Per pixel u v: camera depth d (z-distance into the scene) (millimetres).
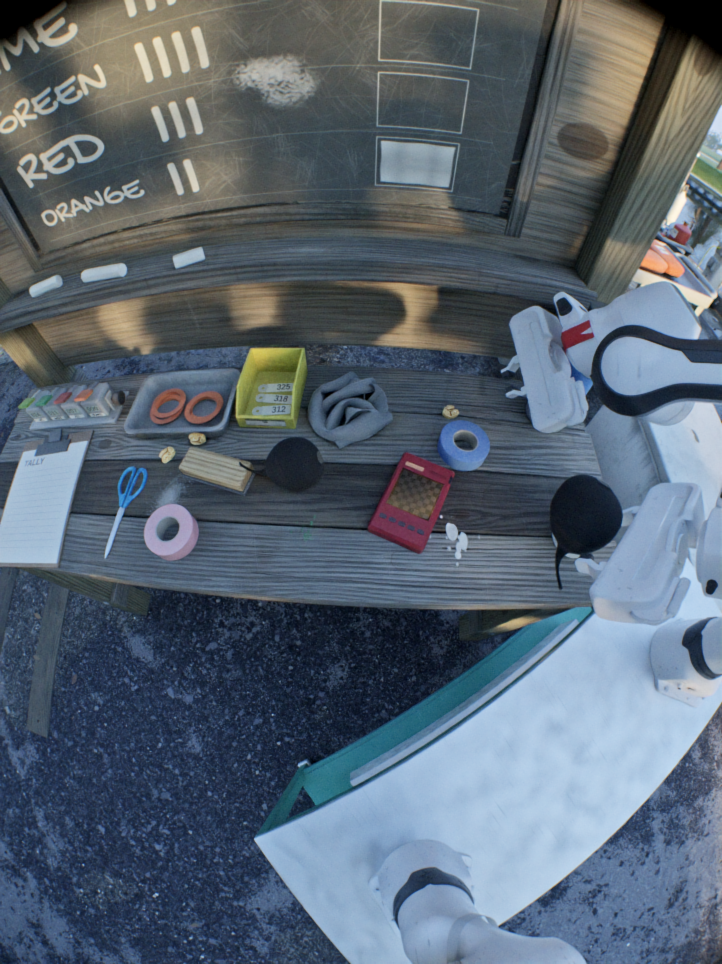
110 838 957
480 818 512
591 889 851
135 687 1229
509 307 648
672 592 261
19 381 1960
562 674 615
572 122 301
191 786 1084
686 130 223
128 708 1192
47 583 1387
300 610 1368
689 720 547
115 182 396
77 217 438
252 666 1281
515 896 435
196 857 962
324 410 691
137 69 240
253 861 970
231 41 230
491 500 635
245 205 473
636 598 272
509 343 735
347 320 723
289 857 486
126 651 1285
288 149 388
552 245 503
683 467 990
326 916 433
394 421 703
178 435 680
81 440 697
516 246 521
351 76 285
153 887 885
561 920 805
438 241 538
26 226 423
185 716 1195
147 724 1172
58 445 689
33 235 444
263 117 338
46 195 381
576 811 499
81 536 610
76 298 511
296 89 302
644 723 558
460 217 474
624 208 363
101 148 336
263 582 580
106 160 357
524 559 591
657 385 280
